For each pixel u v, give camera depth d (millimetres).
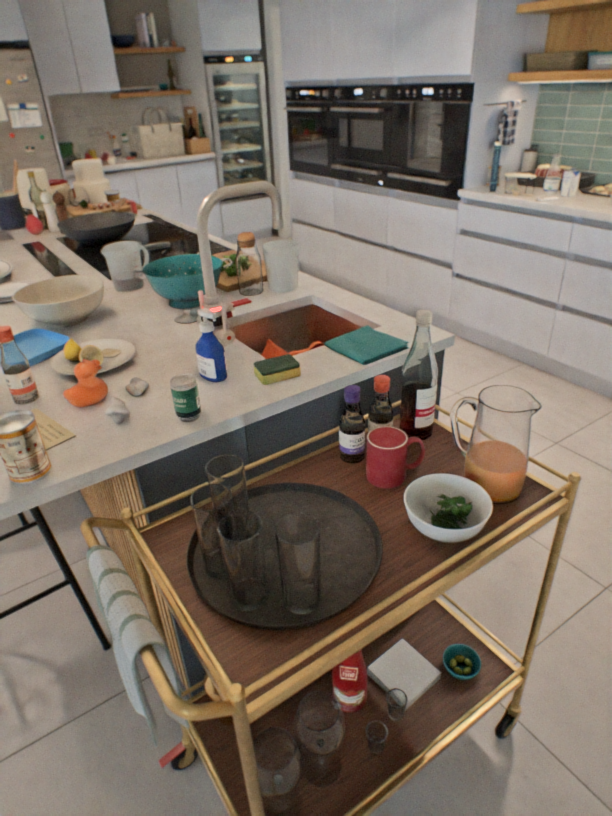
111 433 1105
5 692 1628
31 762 1456
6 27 4061
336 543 986
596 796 1333
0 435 922
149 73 5264
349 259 4230
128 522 1003
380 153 3604
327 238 4376
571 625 1737
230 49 4998
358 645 824
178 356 1399
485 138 3132
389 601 828
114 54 4980
